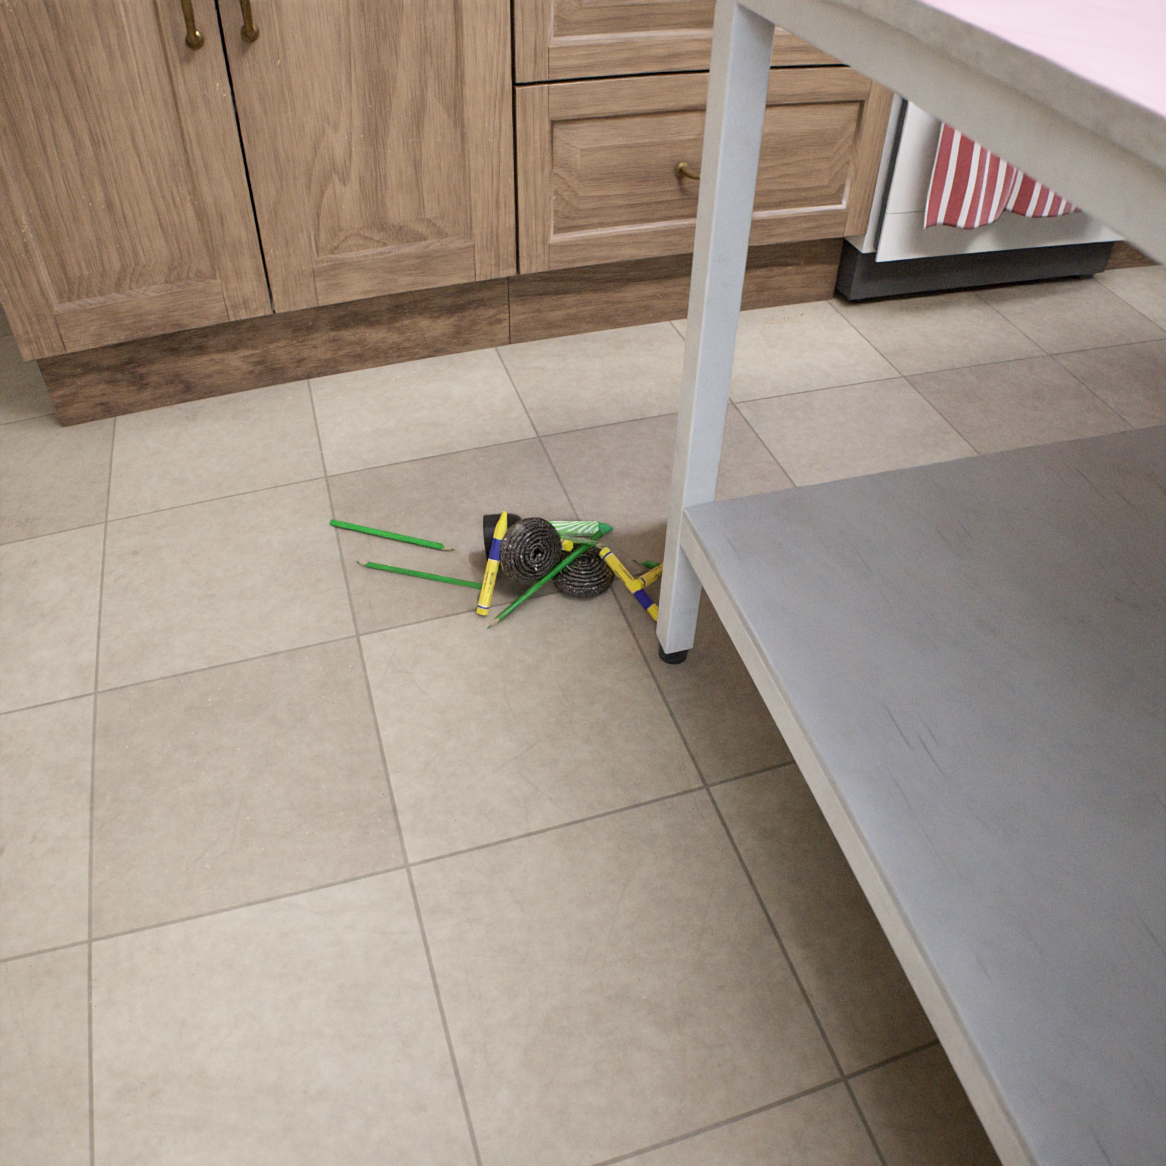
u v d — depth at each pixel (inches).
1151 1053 21.43
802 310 64.72
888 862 25.34
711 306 29.95
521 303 59.03
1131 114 12.25
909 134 54.31
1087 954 23.31
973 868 25.16
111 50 40.07
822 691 29.53
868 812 26.46
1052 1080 21.09
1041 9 16.05
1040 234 62.43
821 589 32.68
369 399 56.46
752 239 57.78
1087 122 13.06
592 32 46.62
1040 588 32.85
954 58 15.57
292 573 45.98
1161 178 12.46
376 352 58.27
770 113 52.52
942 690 29.57
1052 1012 22.26
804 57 50.40
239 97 43.37
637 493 50.41
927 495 36.38
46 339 48.31
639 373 58.61
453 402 56.23
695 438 33.57
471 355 59.95
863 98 53.17
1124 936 23.63
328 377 58.19
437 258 52.58
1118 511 35.97
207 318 50.65
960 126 16.38
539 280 58.30
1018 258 65.90
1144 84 12.76
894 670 30.14
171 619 43.75
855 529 34.90
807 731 28.52
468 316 58.53
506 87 47.07
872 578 33.09
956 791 26.92
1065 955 23.31
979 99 15.71
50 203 43.80
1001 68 14.49
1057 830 25.95
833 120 53.78
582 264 55.60
